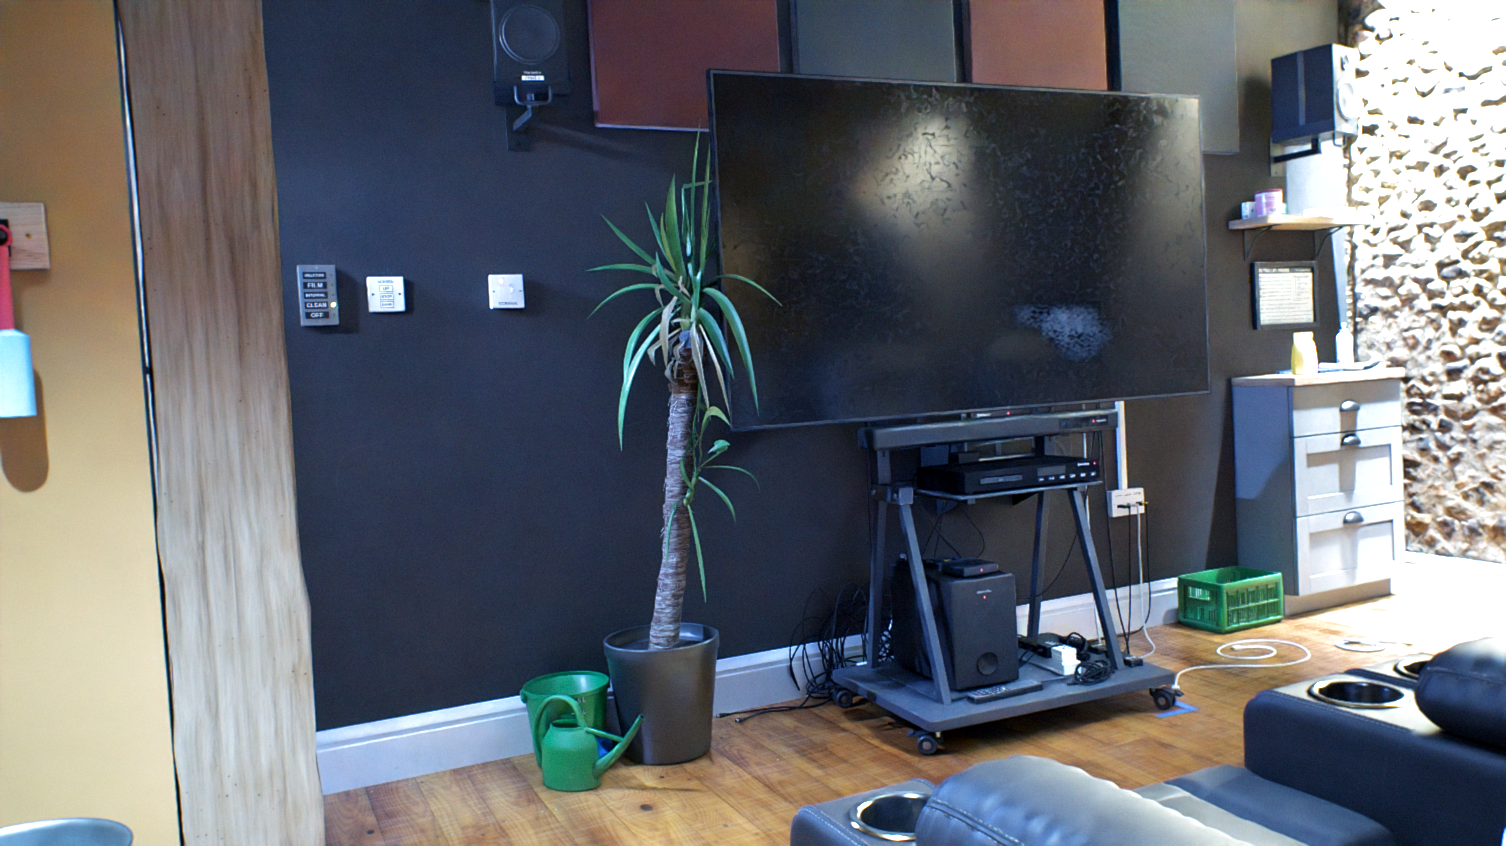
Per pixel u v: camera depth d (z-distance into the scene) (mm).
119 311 1558
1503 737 1159
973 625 2914
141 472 1573
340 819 2561
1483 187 3869
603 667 3047
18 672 1513
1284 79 3984
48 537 1525
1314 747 1372
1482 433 3930
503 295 2885
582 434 3010
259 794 1648
